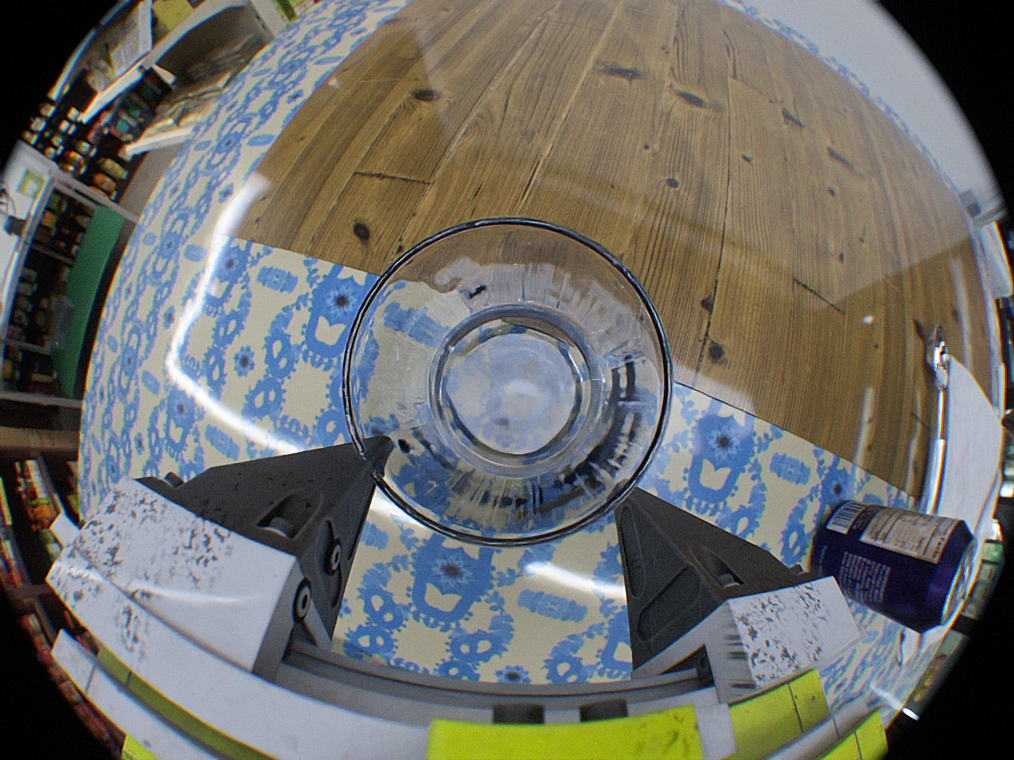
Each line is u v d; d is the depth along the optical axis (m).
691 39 0.199
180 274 0.208
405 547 0.174
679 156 0.184
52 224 0.820
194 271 0.206
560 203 0.185
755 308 0.171
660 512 0.092
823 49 0.196
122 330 0.211
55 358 1.055
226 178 0.215
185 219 0.216
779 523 0.159
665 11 0.207
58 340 0.962
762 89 0.189
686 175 0.183
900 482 0.146
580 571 0.167
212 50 0.556
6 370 0.645
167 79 0.678
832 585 0.050
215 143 0.226
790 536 0.157
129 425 0.199
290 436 0.185
